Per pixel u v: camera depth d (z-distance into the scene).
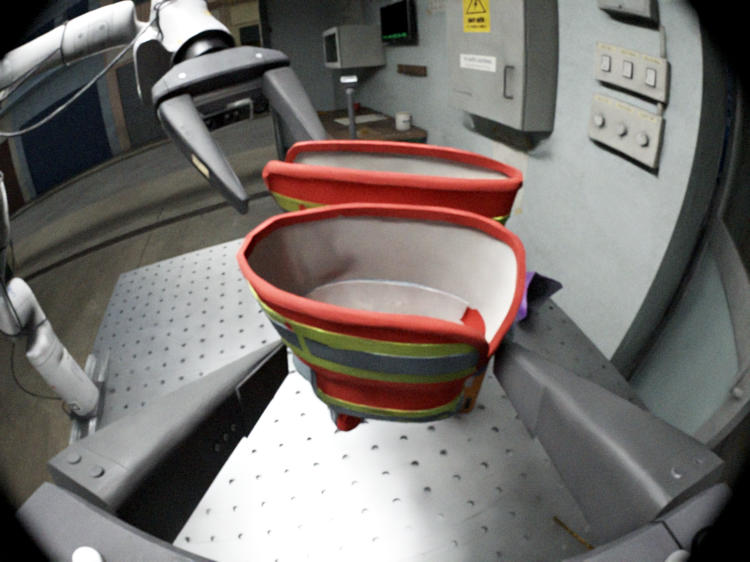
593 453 0.062
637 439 0.054
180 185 3.960
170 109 0.211
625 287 0.797
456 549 0.355
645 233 0.683
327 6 2.593
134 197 3.929
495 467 0.456
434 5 1.192
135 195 3.994
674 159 0.517
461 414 0.544
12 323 0.314
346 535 0.388
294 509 0.422
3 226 0.253
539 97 0.820
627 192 0.710
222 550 0.352
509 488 0.421
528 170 1.098
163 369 0.646
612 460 0.054
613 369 0.563
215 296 0.841
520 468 0.446
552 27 0.678
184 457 0.068
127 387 0.599
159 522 0.050
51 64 0.200
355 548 0.370
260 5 2.338
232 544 0.363
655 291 0.754
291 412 0.569
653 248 0.666
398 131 1.704
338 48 1.751
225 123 0.319
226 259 0.979
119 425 0.066
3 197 0.240
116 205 3.816
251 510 0.416
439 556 0.349
